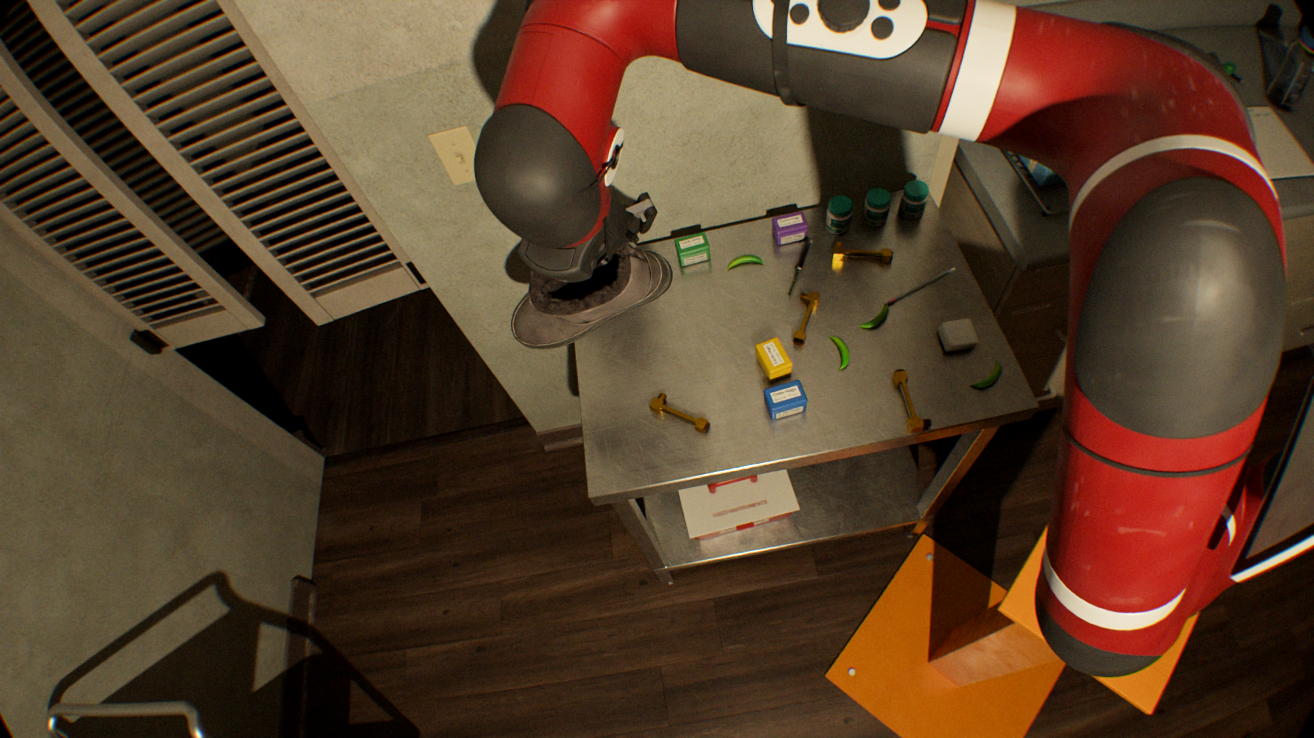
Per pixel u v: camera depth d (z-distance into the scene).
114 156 2.024
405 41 0.894
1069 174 0.347
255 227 1.191
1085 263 0.300
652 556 1.508
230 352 2.488
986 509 1.752
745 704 1.603
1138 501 0.335
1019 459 1.807
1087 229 0.300
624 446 1.076
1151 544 0.352
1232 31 1.339
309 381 2.366
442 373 2.286
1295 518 0.404
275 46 0.860
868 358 1.089
